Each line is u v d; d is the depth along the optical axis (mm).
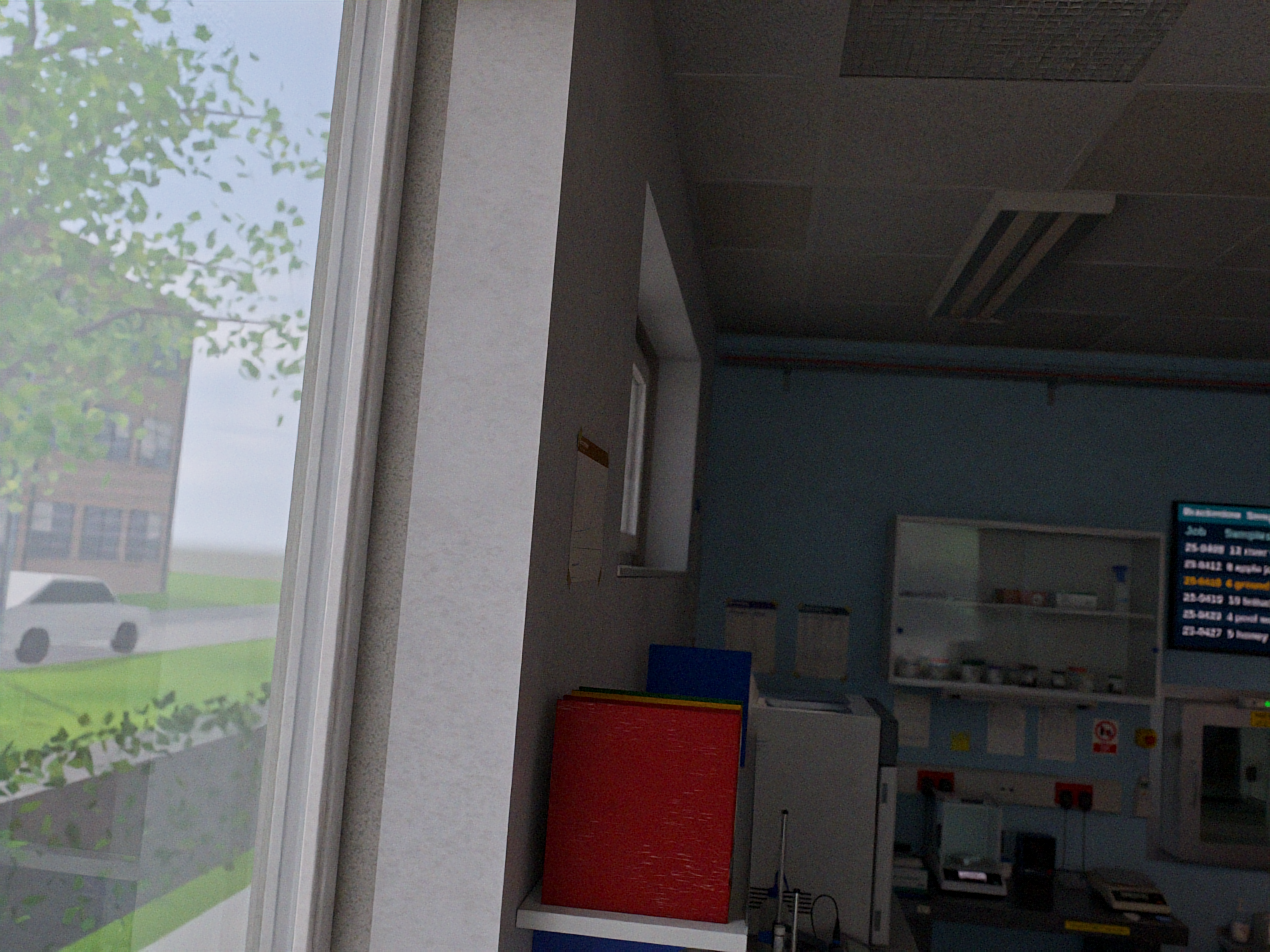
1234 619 4258
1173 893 4244
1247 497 4363
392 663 1264
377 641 1268
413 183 1322
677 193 2675
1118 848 4284
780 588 4542
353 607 1243
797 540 4554
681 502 3824
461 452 1280
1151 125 2320
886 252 3352
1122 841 4285
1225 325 3901
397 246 1316
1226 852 4052
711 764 1319
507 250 1299
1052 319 4005
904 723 4426
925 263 3436
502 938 1237
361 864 1244
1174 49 1994
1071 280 3499
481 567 1263
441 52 1335
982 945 4306
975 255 3155
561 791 1333
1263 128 2290
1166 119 2285
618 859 1318
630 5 1747
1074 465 4454
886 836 2841
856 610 4497
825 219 3088
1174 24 1905
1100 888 3862
